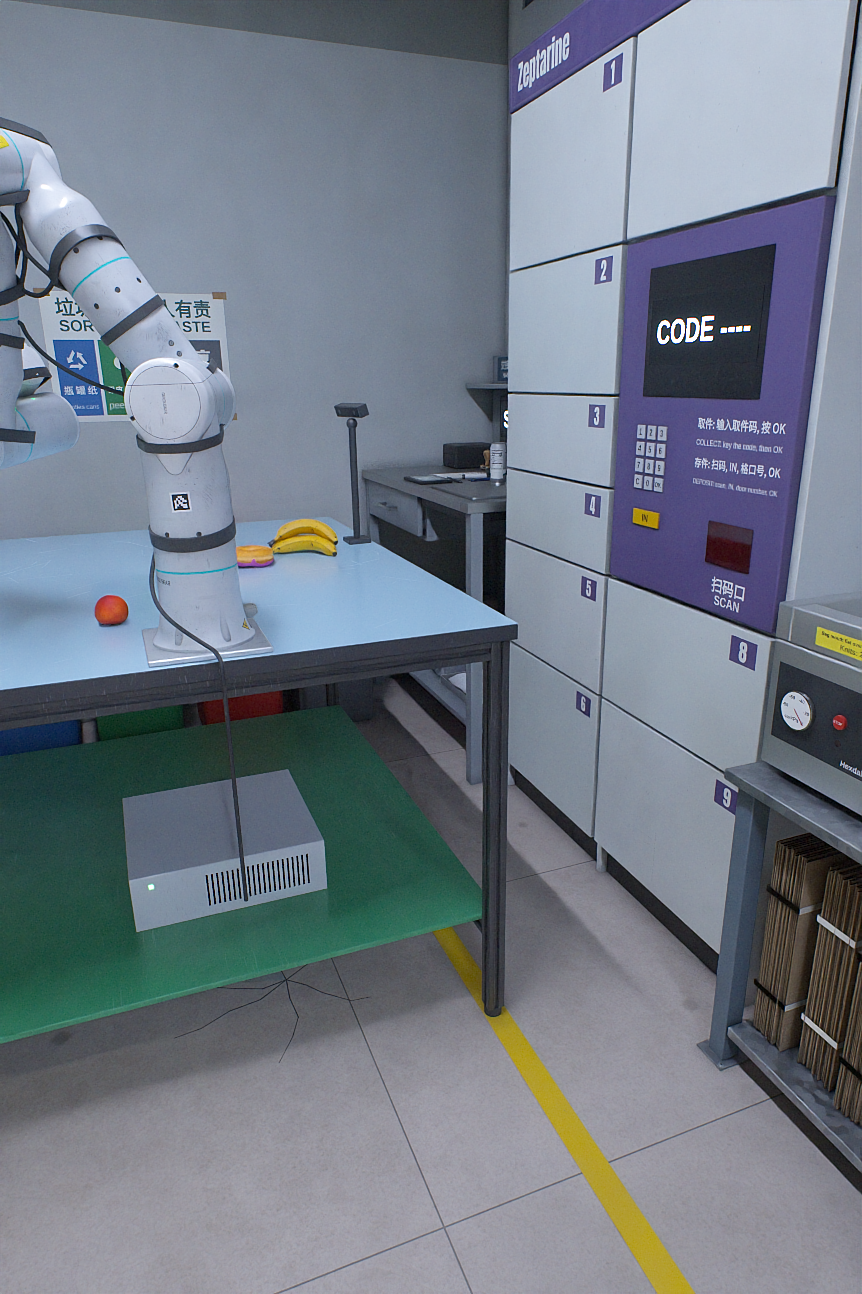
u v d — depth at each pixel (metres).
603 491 1.895
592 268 1.821
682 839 1.789
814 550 1.419
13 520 2.916
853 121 1.207
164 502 1.218
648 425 1.713
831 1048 1.384
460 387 3.372
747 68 1.346
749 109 1.353
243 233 2.916
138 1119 1.480
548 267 1.991
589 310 1.853
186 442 1.179
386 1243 1.262
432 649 1.388
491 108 3.098
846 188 1.233
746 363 1.433
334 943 1.576
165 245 2.839
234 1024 1.695
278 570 1.857
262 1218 1.302
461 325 3.298
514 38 3.004
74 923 1.644
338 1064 1.592
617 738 1.983
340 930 1.613
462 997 1.760
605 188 1.739
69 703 1.206
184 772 2.272
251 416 3.107
